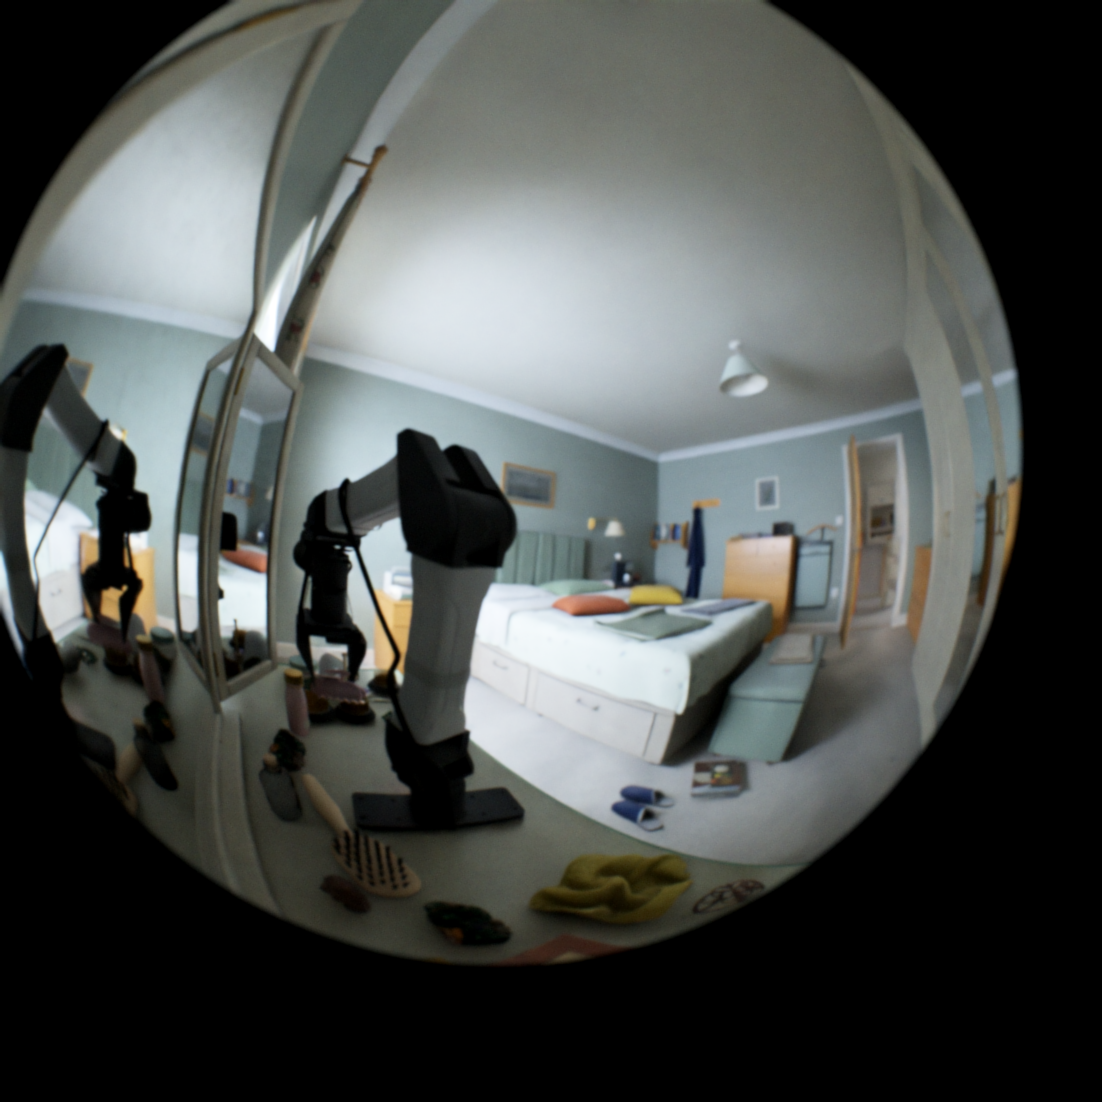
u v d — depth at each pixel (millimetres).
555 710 1586
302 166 429
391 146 905
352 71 276
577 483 3815
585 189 1085
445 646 280
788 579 2565
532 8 326
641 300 1723
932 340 616
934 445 846
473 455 385
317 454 2409
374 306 1976
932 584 657
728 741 944
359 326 2200
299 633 412
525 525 3350
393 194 1152
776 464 3316
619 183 1022
